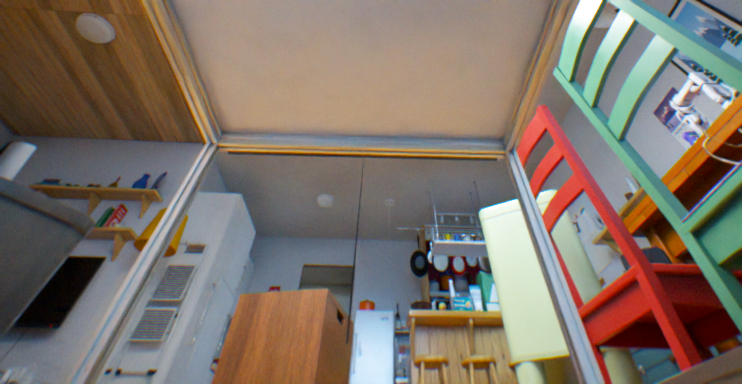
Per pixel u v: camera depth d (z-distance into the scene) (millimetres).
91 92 3261
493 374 2346
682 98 1222
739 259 602
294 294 1157
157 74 3127
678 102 1237
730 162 691
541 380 981
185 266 2883
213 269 3018
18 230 626
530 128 1223
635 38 2571
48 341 2272
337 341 1176
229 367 1021
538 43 679
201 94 751
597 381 491
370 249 4971
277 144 825
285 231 4917
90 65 3062
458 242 3512
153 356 2464
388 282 4626
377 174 4077
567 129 3432
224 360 1038
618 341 896
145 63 3049
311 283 6065
